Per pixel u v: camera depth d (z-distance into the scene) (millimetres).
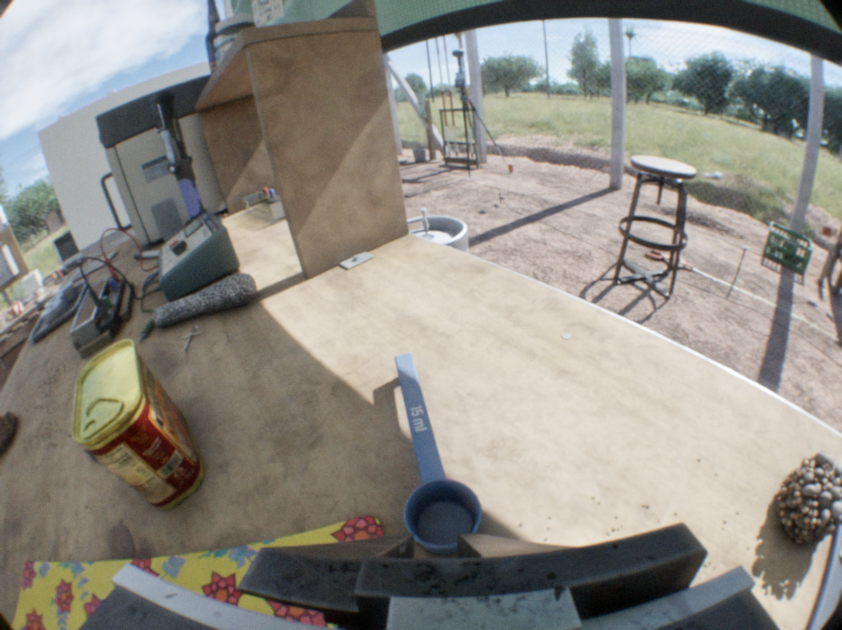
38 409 258
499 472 185
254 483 193
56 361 344
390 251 444
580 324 280
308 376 272
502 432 207
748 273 1607
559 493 167
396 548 73
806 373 915
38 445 211
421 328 305
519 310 308
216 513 174
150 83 970
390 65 4588
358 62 326
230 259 451
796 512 90
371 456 205
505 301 322
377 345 294
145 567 133
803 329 1118
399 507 175
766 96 18465
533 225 2438
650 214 2473
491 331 289
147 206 651
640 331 261
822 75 846
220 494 185
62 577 108
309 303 365
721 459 152
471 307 321
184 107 610
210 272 437
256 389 265
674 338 1295
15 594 73
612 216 2477
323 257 411
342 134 358
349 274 407
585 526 147
